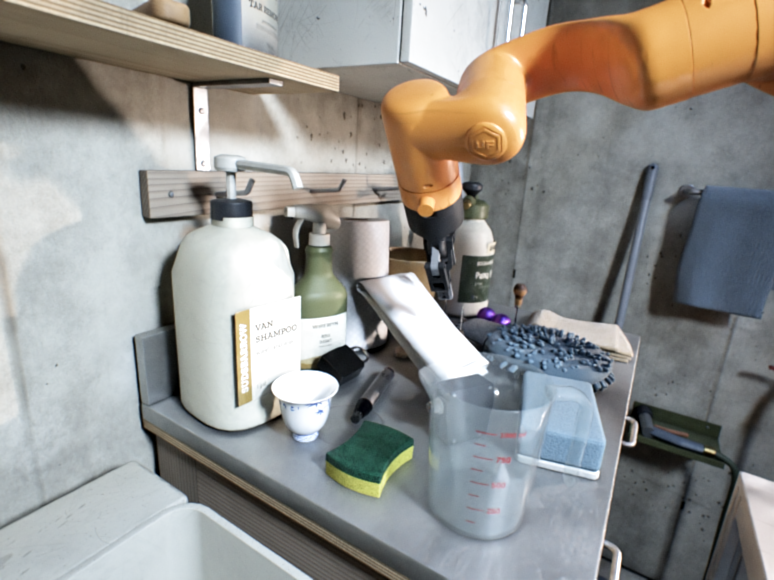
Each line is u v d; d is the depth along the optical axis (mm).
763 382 1156
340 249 758
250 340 516
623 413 655
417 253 977
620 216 1253
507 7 776
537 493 479
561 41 442
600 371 684
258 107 684
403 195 528
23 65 434
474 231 975
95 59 468
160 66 483
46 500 530
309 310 679
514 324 846
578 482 500
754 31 329
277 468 490
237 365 509
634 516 1400
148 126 547
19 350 477
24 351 481
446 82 672
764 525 563
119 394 582
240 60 449
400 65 565
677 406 1273
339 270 766
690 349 1227
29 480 510
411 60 547
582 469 508
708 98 1099
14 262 458
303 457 511
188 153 600
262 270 517
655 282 1240
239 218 525
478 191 985
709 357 1207
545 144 1320
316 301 680
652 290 1248
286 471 486
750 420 1187
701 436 1237
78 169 491
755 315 1067
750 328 1147
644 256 1242
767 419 1167
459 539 413
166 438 580
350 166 910
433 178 490
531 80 481
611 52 394
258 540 532
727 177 1110
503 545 409
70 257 501
